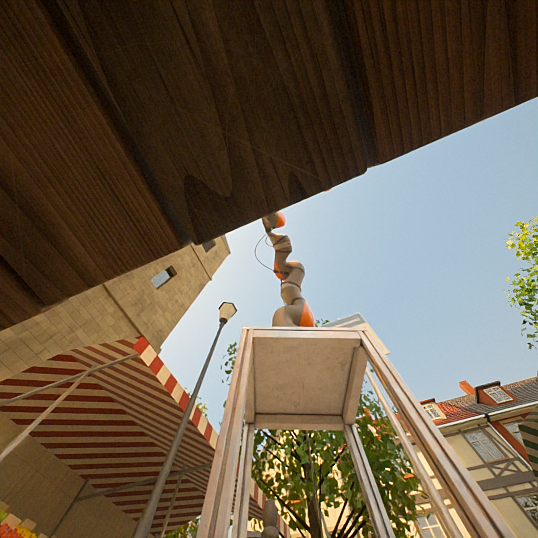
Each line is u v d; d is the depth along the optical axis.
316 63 0.090
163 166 0.105
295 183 0.107
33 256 0.121
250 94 0.094
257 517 4.318
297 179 0.106
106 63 0.091
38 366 3.281
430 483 1.200
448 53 0.089
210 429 3.021
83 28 0.087
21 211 0.113
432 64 0.090
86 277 0.126
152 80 0.093
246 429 0.754
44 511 3.326
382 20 0.085
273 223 1.346
